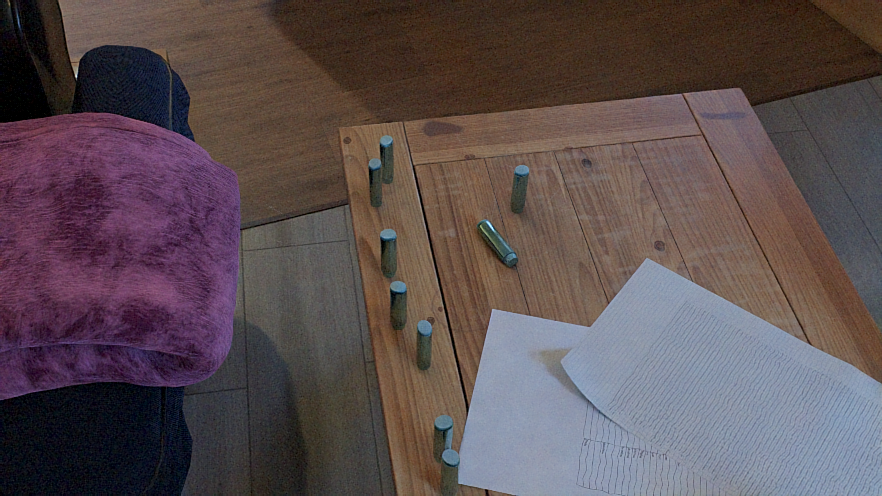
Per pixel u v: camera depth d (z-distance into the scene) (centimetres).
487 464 104.5
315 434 154.0
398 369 112.3
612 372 112.5
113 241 117.4
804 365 113.8
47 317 106.6
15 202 119.5
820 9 231.0
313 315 169.1
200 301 114.2
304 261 176.9
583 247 124.9
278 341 165.4
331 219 183.8
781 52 220.0
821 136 202.1
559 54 217.6
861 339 116.7
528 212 128.7
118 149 127.0
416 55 216.1
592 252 124.4
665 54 218.5
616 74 213.5
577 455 105.5
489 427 107.5
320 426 155.0
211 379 160.2
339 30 221.3
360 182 131.7
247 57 214.3
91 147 126.0
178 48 215.7
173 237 120.9
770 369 113.3
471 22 224.4
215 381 159.9
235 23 222.0
